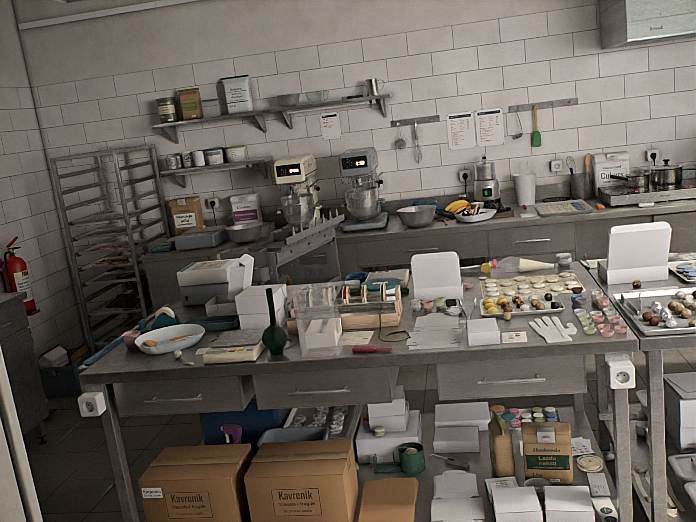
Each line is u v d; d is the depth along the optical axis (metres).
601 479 2.539
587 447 2.769
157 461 2.629
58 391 4.755
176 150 5.053
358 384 2.255
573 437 2.866
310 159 4.574
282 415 3.087
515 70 4.568
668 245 2.522
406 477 2.726
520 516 2.291
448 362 2.159
